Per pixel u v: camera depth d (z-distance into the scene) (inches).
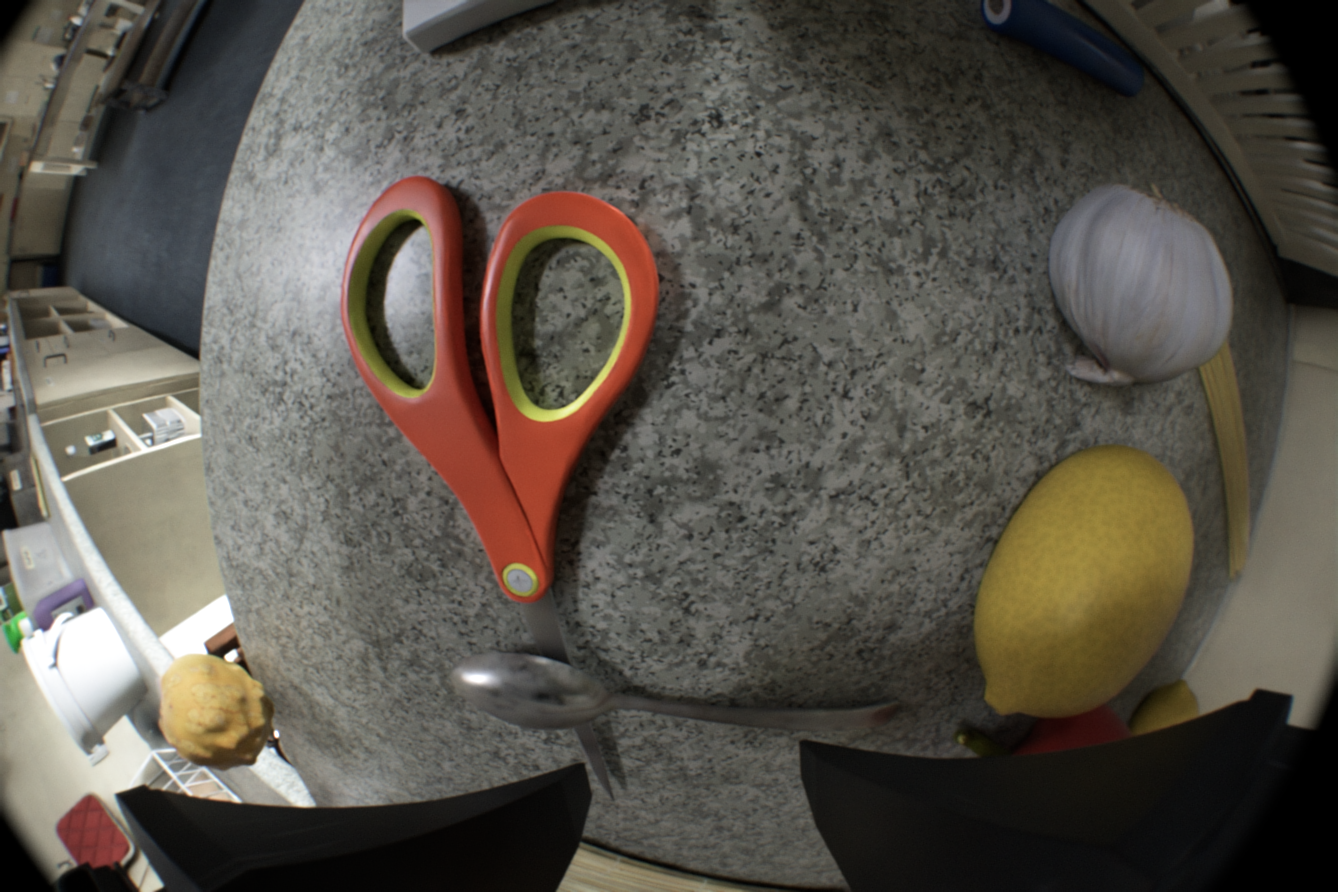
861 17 2.46
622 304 3.37
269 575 4.71
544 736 4.55
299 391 3.94
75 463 18.29
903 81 2.59
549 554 3.66
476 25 2.76
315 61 3.06
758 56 2.75
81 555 9.35
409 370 3.71
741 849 4.90
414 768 5.30
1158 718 2.58
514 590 3.69
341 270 3.59
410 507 4.02
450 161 3.25
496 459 3.48
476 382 3.65
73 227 50.82
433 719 4.80
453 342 3.33
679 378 3.44
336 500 4.16
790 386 3.35
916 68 2.52
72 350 23.69
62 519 9.71
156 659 9.02
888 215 2.93
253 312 3.84
